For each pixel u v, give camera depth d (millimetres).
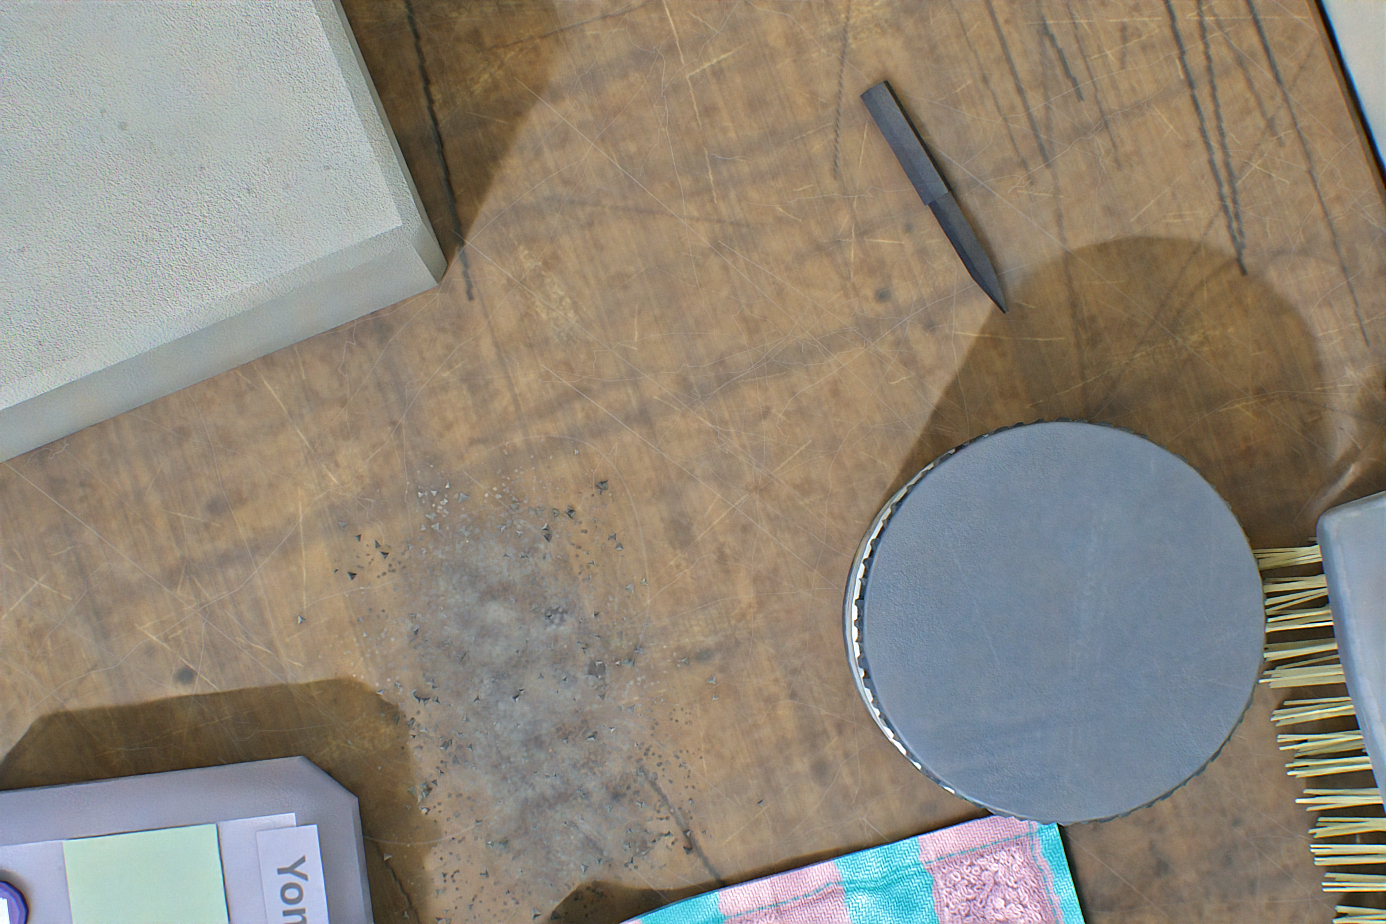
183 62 572
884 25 659
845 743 649
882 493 652
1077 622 574
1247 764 649
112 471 651
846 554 651
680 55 658
